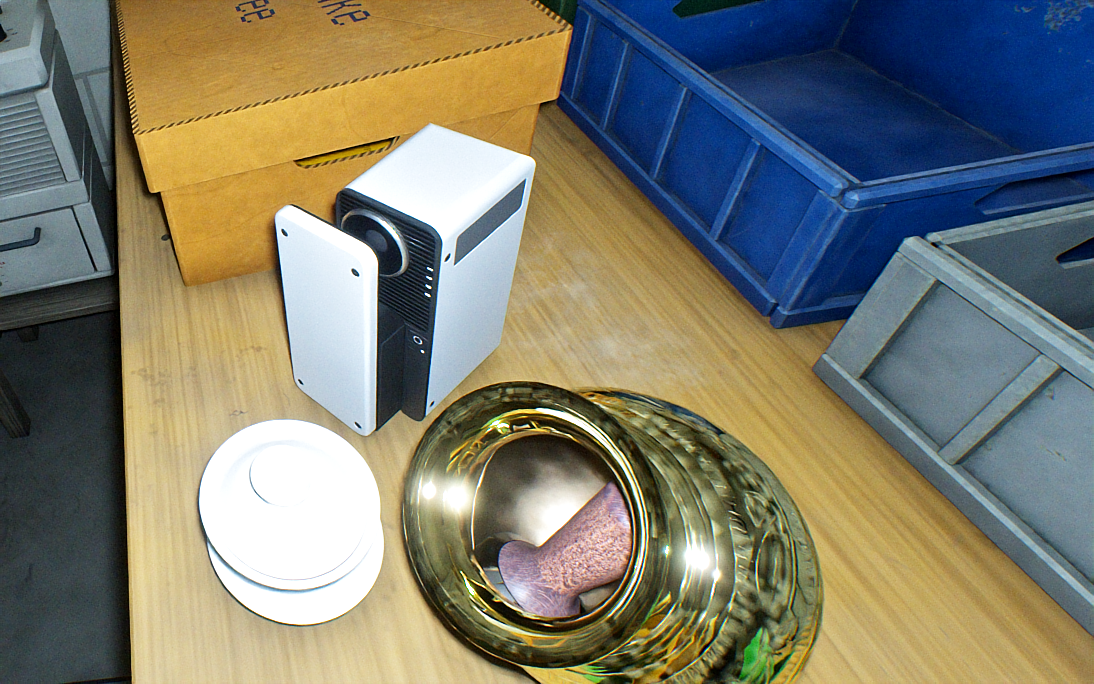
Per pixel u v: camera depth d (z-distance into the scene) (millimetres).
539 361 479
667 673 267
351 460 392
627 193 574
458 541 333
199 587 421
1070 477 310
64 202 1187
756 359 444
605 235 547
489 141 530
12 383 1717
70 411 1609
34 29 1055
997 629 321
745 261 475
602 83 603
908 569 346
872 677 319
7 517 1443
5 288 1323
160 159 512
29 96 1060
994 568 338
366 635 381
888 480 376
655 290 499
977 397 341
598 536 305
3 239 1239
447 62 475
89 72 1391
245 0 625
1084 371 289
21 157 1129
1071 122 466
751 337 455
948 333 348
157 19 641
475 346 456
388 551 411
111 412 1579
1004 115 504
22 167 1148
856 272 426
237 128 499
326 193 553
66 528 1393
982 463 345
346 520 362
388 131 509
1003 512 336
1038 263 357
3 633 1268
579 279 522
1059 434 310
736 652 257
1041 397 314
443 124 508
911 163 513
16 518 1437
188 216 561
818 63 618
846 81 593
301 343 461
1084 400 298
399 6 547
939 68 541
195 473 479
